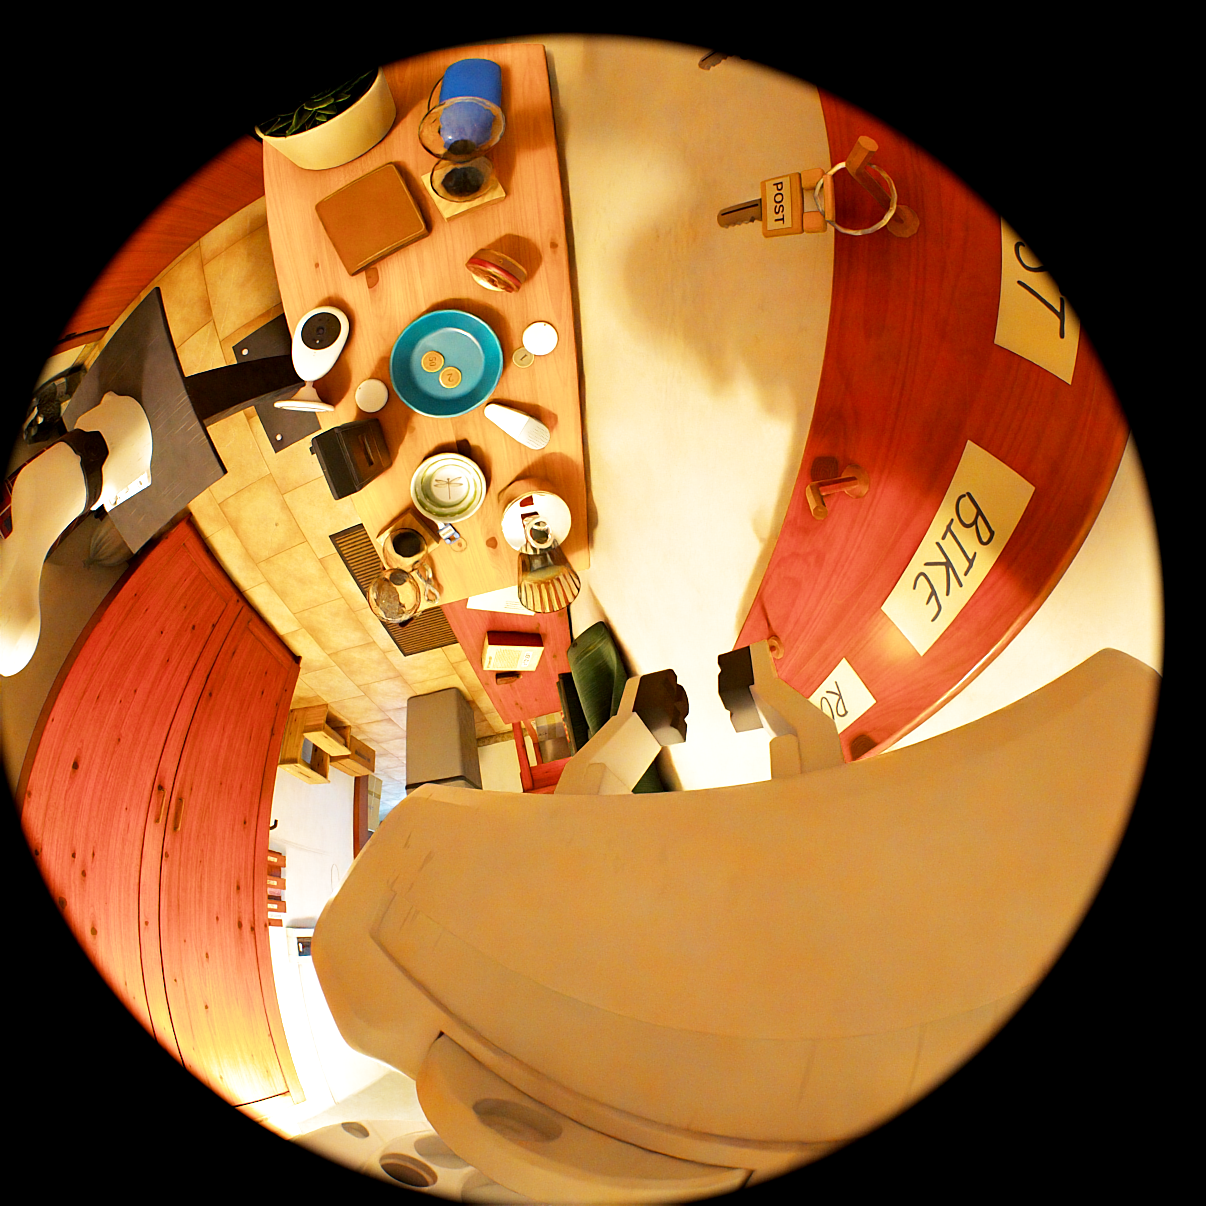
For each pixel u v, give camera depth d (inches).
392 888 2.49
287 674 50.87
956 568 1.98
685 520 9.37
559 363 12.26
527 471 15.96
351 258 5.71
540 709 59.89
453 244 7.03
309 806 64.59
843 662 4.04
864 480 2.90
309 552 43.26
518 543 16.13
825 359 2.68
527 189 5.64
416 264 7.24
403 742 93.15
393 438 12.65
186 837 16.98
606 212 5.58
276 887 38.97
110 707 11.73
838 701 4.23
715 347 5.28
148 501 8.53
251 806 31.18
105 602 15.08
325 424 10.88
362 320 8.26
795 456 4.62
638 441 10.79
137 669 17.14
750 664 2.97
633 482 12.42
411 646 64.74
